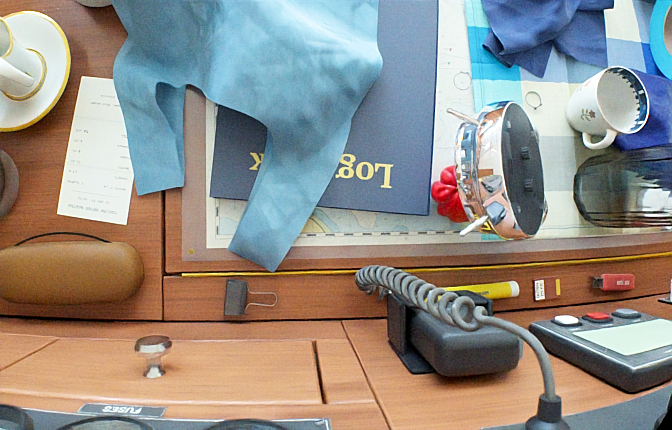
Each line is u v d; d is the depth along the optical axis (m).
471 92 0.384
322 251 0.373
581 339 0.229
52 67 0.370
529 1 0.373
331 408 0.198
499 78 0.381
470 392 0.207
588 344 0.218
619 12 0.388
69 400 0.200
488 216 0.270
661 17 0.359
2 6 0.383
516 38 0.366
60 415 0.177
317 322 0.361
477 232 0.376
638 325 0.238
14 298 0.334
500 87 0.380
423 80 0.362
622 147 0.364
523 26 0.372
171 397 0.211
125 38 0.383
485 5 0.380
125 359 0.267
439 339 0.216
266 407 0.200
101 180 0.373
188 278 0.370
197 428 0.173
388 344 0.296
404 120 0.359
